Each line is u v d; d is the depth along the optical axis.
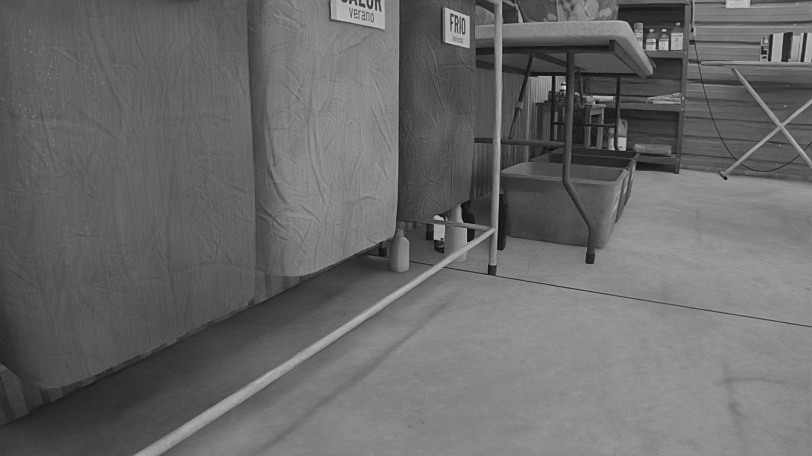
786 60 2.904
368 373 0.957
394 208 1.014
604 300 1.272
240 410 0.832
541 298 1.300
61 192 0.432
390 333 1.124
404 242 1.503
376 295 1.344
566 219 1.740
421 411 0.833
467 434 0.768
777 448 0.669
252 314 1.227
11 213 0.407
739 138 3.490
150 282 0.540
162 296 0.558
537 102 3.382
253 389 0.650
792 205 2.426
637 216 2.187
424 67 1.046
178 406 0.835
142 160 0.511
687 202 2.492
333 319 1.199
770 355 0.939
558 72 2.842
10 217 0.407
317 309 1.257
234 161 0.632
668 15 3.536
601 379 0.905
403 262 1.514
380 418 0.815
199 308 0.614
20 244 0.416
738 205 2.421
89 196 0.459
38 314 0.438
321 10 0.727
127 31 0.470
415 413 0.828
